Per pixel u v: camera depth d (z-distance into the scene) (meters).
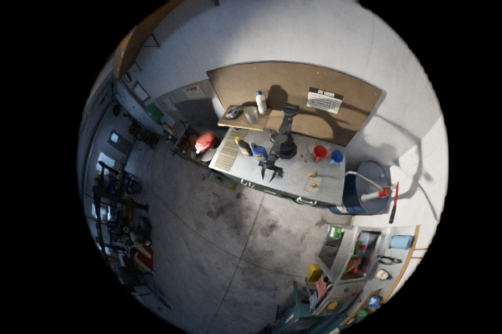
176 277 1.167
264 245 1.462
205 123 1.513
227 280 1.215
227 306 0.872
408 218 0.290
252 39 0.399
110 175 1.748
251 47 0.455
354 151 0.967
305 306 0.459
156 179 2.344
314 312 0.297
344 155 0.927
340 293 0.360
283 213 1.630
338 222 1.397
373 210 0.682
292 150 0.995
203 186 2.022
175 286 1.010
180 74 0.713
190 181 2.116
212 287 1.126
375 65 0.232
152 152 2.892
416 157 0.337
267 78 0.643
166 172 2.356
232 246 1.507
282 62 0.503
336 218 1.432
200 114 1.319
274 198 1.747
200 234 1.640
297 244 1.391
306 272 1.143
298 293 0.751
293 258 1.300
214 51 0.498
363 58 0.250
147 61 0.438
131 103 1.334
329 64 0.407
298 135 1.091
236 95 0.871
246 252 1.443
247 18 0.257
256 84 0.715
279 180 0.945
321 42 0.304
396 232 0.368
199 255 1.459
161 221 1.818
